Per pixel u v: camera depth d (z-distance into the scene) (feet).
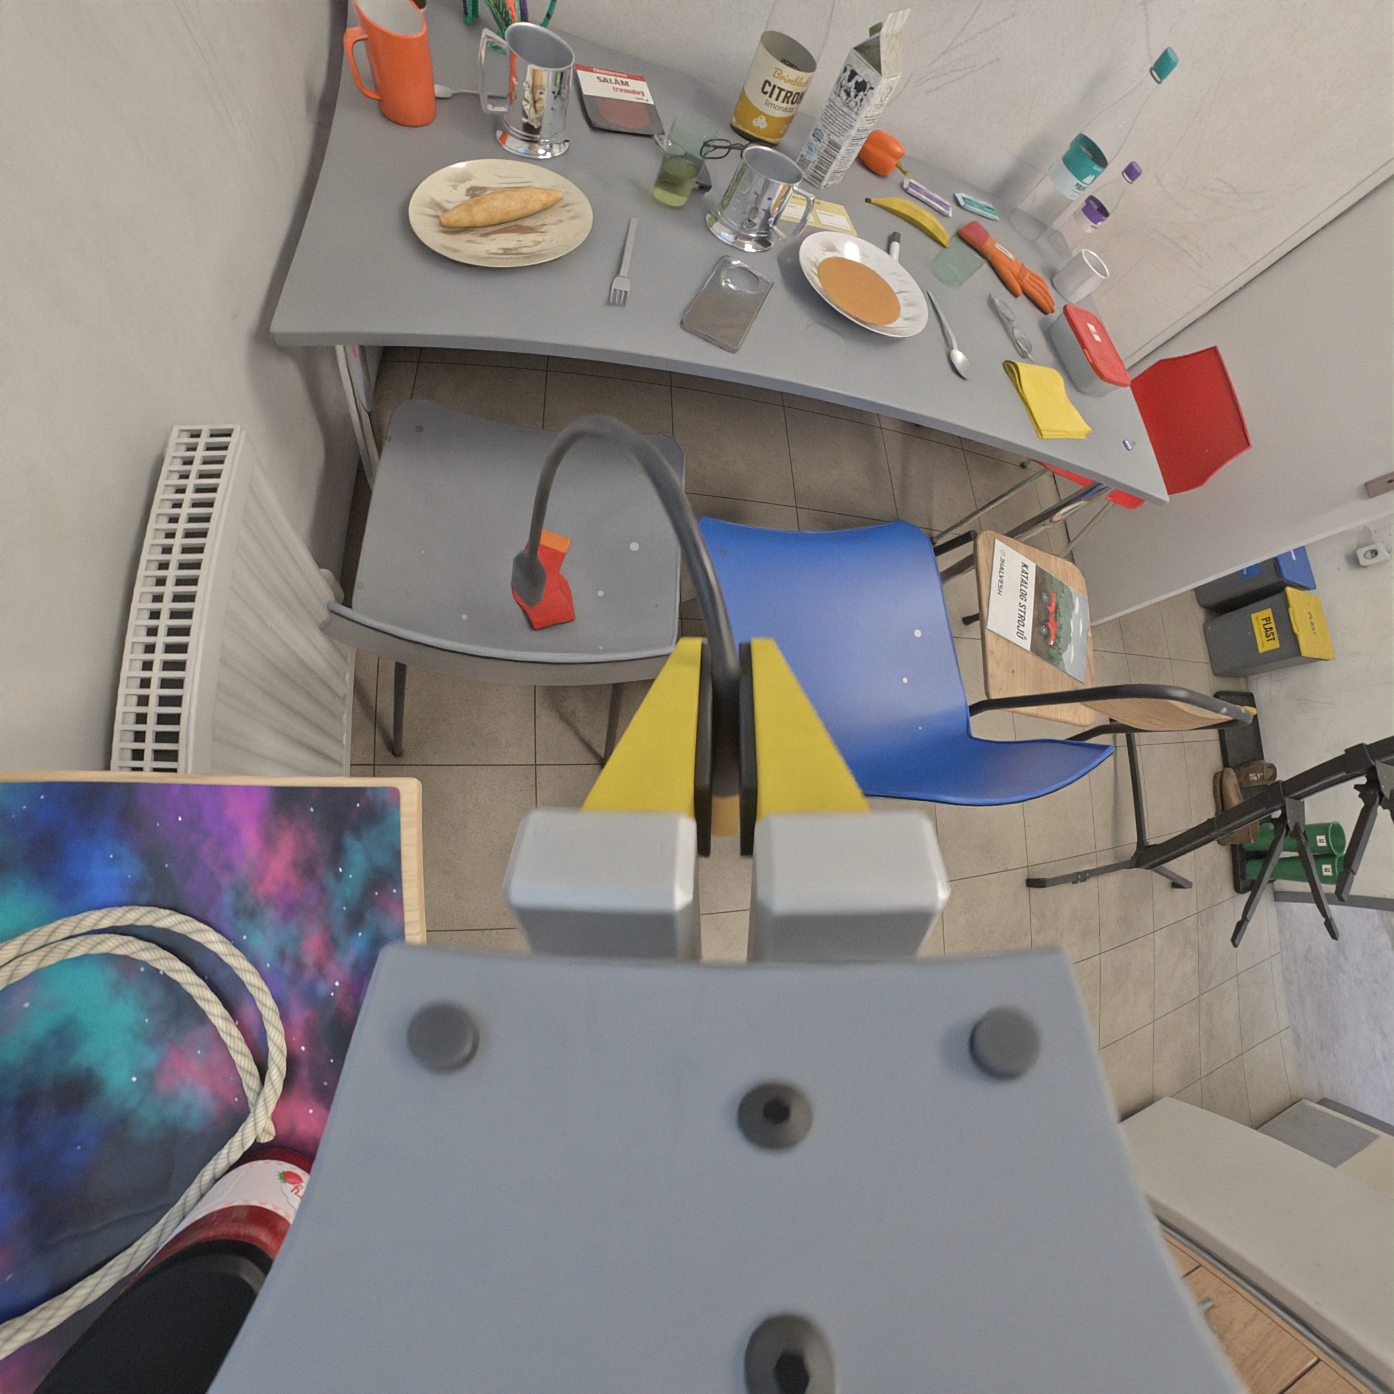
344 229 1.918
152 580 1.280
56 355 1.052
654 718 0.275
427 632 2.641
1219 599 7.058
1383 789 3.334
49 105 1.086
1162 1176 4.122
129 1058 0.787
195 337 1.522
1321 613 6.277
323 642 2.542
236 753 1.557
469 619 2.752
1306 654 5.849
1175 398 4.384
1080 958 5.396
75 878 0.812
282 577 1.931
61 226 1.075
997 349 3.005
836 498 5.436
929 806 5.108
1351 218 3.661
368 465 2.989
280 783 0.984
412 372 4.389
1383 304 3.484
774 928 0.191
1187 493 4.935
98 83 1.191
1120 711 2.891
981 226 3.205
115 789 0.863
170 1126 0.786
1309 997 6.896
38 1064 0.752
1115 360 3.113
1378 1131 5.814
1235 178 3.402
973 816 5.244
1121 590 5.793
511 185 2.185
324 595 2.542
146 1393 0.570
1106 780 5.944
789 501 5.259
